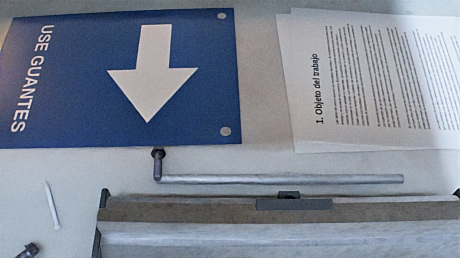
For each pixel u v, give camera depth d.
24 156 0.445
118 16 0.563
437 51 0.530
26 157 0.444
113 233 0.345
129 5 0.577
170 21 0.556
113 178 0.431
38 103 0.483
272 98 0.487
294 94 0.490
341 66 0.513
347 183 0.422
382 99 0.485
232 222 0.333
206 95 0.488
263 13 0.567
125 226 0.335
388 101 0.484
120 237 0.352
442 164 0.439
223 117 0.471
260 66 0.514
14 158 0.444
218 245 0.350
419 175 0.432
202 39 0.537
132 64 0.515
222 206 0.369
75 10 0.574
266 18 0.561
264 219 0.335
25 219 0.405
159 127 0.464
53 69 0.512
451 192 0.420
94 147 0.451
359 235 0.346
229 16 0.561
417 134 0.459
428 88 0.495
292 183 0.422
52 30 0.550
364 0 0.585
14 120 0.470
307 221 0.333
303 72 0.507
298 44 0.533
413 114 0.474
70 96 0.488
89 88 0.495
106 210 0.338
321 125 0.465
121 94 0.489
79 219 0.406
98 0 0.584
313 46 0.531
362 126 0.465
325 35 0.542
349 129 0.462
